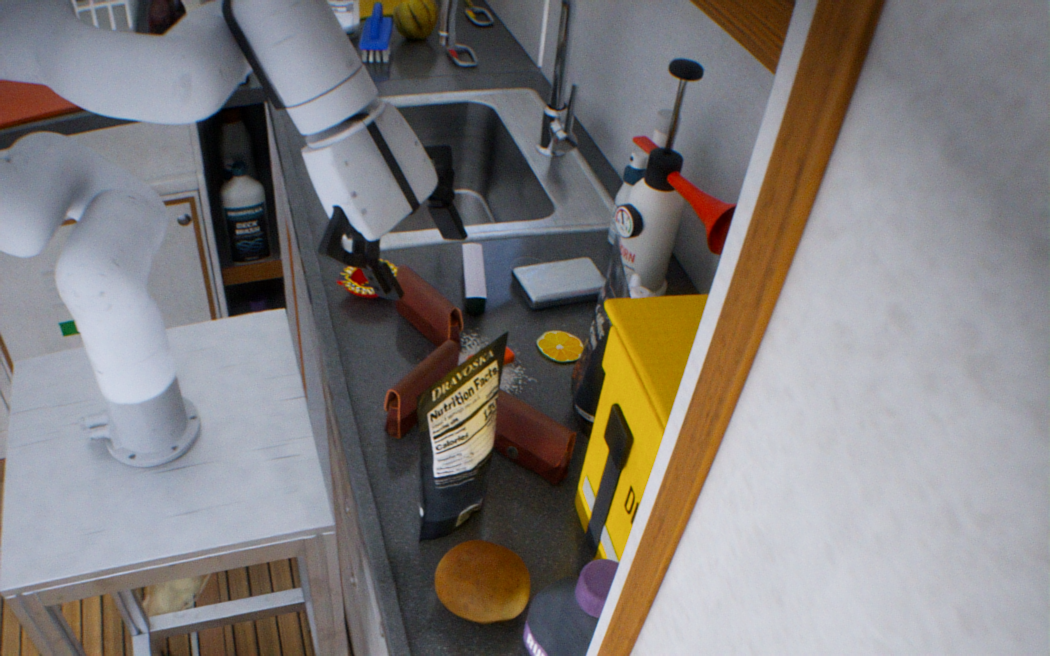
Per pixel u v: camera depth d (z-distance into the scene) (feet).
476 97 4.783
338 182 2.260
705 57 3.202
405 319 3.666
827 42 0.338
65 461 3.533
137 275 2.809
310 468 3.505
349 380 3.466
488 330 3.635
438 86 4.874
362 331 3.623
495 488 3.182
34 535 3.334
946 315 0.330
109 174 2.839
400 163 2.328
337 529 5.405
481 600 2.703
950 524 0.357
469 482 2.862
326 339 3.524
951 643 0.370
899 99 0.318
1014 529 0.317
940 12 0.277
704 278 3.730
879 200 0.352
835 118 0.356
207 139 6.794
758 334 0.478
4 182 2.515
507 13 5.320
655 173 3.255
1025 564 0.314
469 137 4.970
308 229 3.945
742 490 0.546
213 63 1.921
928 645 0.387
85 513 3.389
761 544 0.535
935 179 0.313
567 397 3.432
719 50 3.086
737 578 0.575
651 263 3.579
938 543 0.368
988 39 0.259
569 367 3.524
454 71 4.998
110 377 3.149
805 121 0.374
